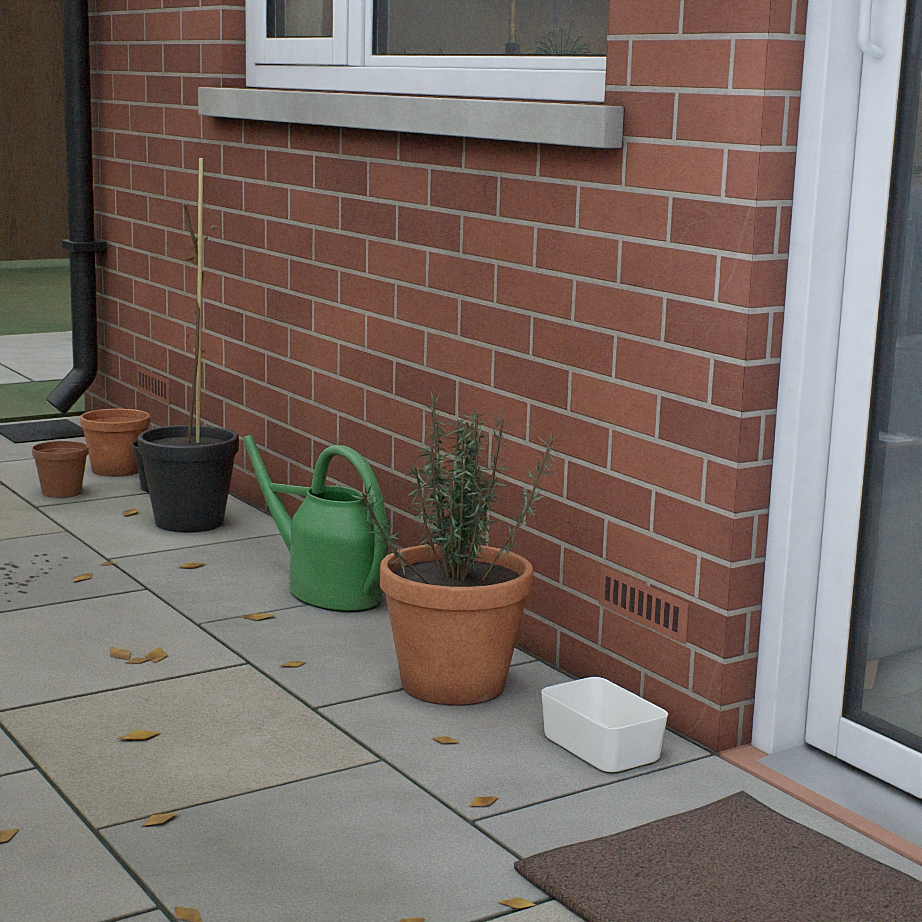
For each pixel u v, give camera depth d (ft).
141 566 10.432
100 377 14.519
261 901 6.239
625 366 8.048
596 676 8.541
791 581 7.573
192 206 12.373
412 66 9.857
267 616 9.486
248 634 9.215
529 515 8.191
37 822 6.840
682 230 7.573
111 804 7.036
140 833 6.768
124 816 6.927
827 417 7.469
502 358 8.975
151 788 7.205
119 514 11.641
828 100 7.036
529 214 8.608
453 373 9.428
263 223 11.355
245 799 7.113
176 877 6.406
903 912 6.243
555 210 8.406
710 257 7.427
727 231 7.311
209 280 12.251
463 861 6.606
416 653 8.195
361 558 9.582
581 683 7.995
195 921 6.068
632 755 7.508
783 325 7.376
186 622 9.386
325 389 10.824
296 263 10.988
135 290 13.566
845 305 7.323
